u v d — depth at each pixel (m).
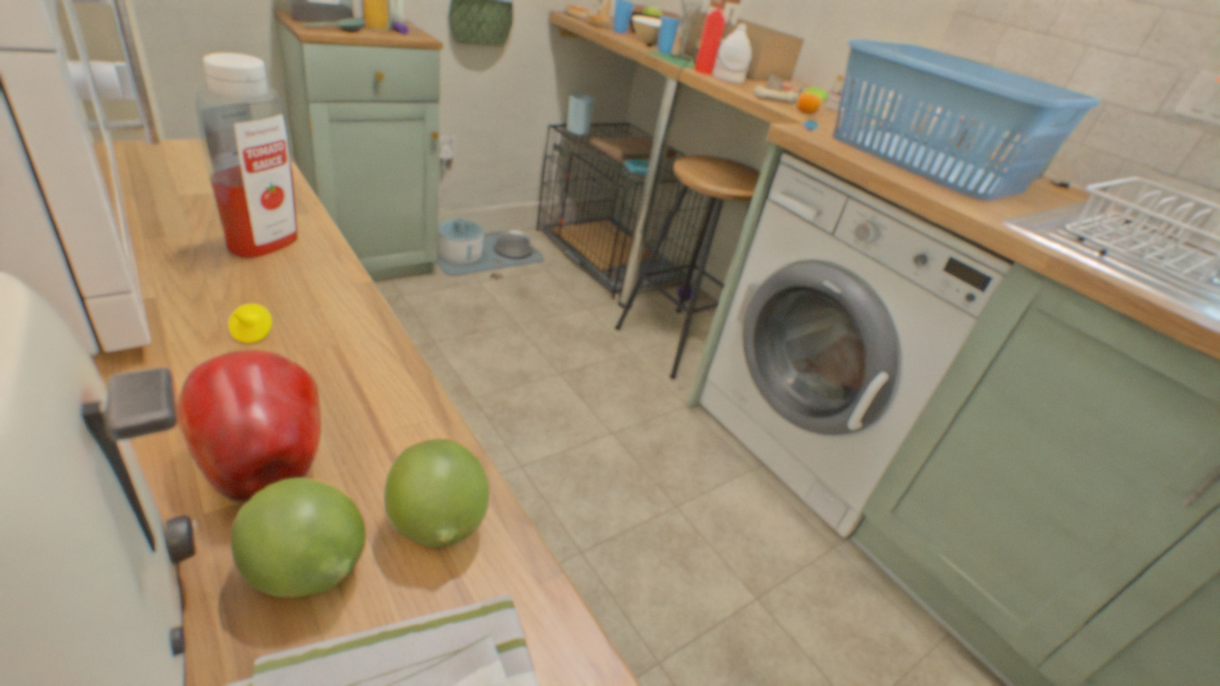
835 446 1.592
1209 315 0.956
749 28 2.071
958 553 1.358
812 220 1.468
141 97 0.634
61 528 0.199
